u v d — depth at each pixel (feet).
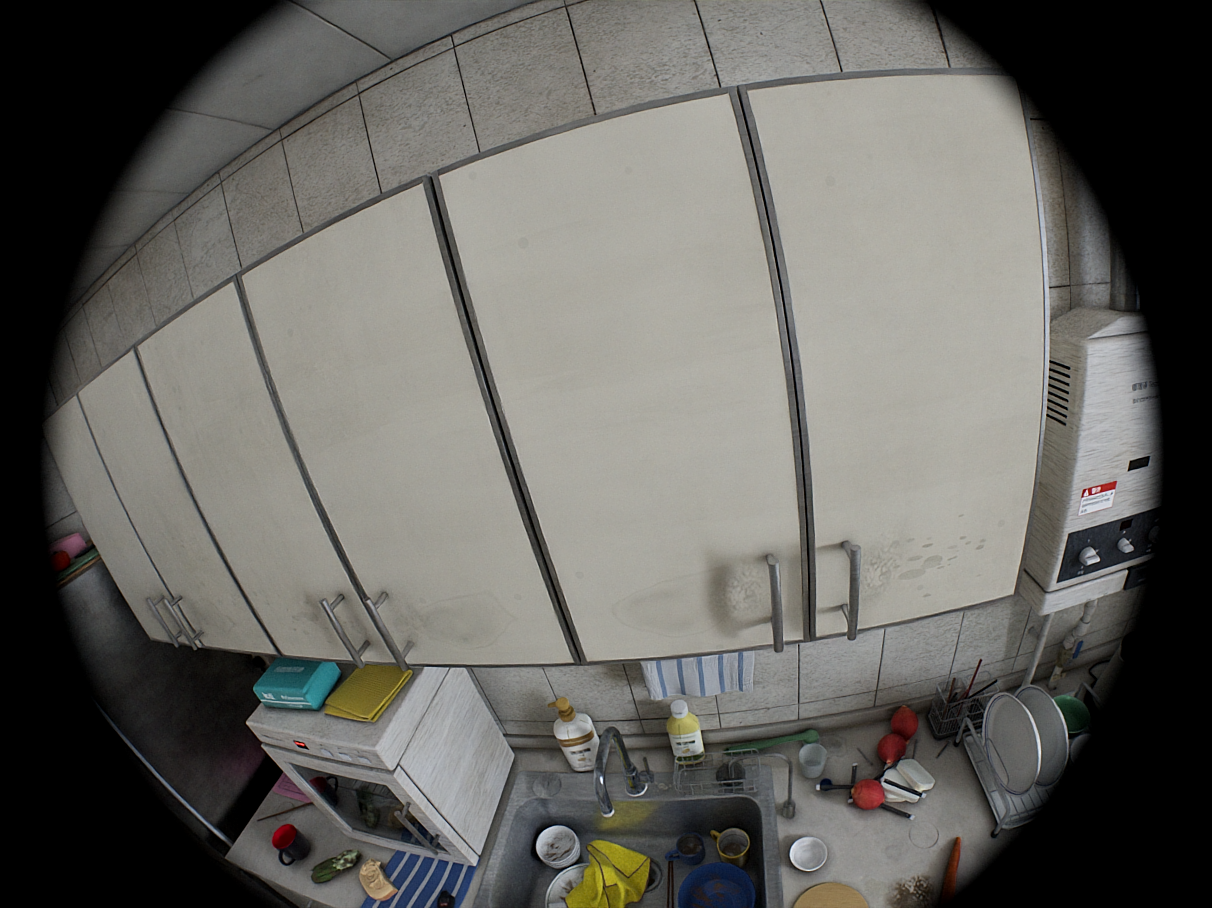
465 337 1.616
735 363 1.516
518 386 1.659
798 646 3.206
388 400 1.758
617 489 1.753
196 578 2.488
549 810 3.565
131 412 2.061
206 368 1.848
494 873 2.872
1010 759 2.279
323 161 2.386
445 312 1.594
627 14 1.887
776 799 3.015
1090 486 1.932
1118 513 1.946
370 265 1.562
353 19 1.590
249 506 2.121
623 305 1.501
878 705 3.336
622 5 1.868
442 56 2.076
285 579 2.277
